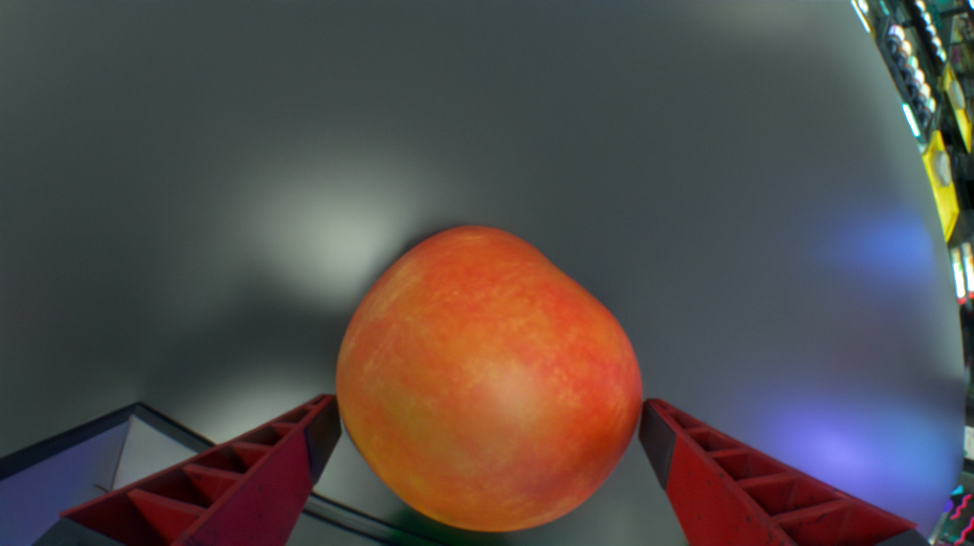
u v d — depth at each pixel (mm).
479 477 90
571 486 95
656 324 194
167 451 137
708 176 199
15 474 65
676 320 197
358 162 156
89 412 129
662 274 193
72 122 122
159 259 137
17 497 66
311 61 148
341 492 159
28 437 118
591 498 190
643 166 188
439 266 103
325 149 152
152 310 137
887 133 255
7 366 115
